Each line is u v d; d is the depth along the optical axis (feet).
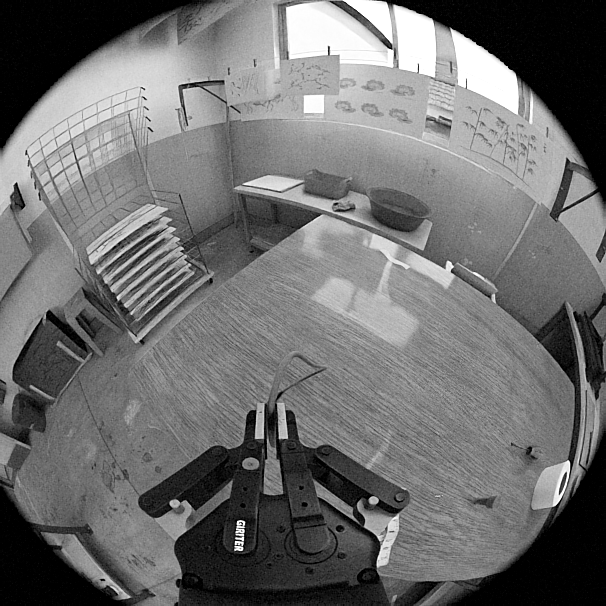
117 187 3.109
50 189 1.559
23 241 1.302
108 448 2.659
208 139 4.183
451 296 1.693
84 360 3.682
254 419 0.415
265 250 5.368
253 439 0.340
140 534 1.601
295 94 2.012
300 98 2.365
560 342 1.876
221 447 0.312
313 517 0.179
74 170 1.856
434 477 0.839
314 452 0.331
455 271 2.719
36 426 2.021
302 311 1.624
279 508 0.208
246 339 1.492
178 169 4.170
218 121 3.942
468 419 1.023
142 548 1.359
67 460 2.109
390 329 1.504
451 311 1.586
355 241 2.171
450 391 1.172
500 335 1.395
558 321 1.719
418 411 1.126
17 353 1.881
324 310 1.624
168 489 0.203
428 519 0.655
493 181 1.793
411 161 2.678
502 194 1.808
